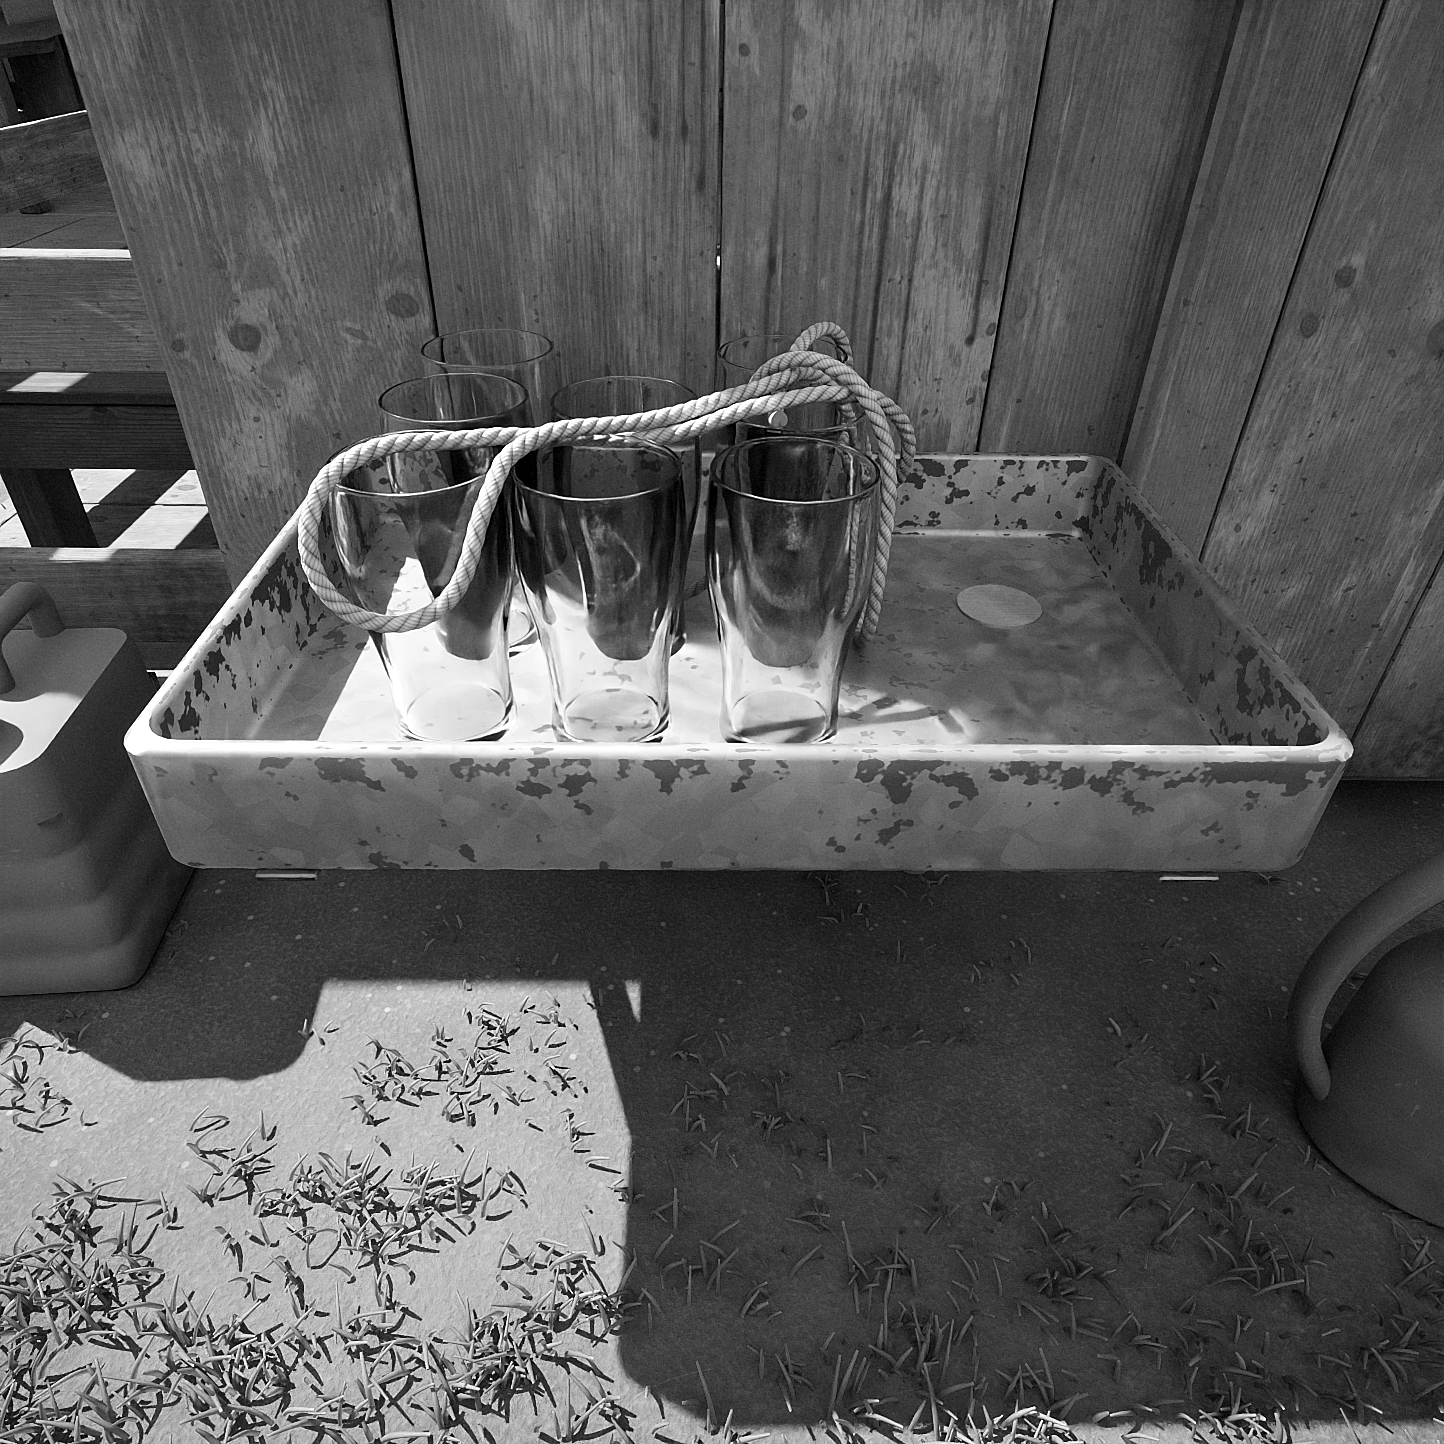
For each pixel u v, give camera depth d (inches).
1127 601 26.68
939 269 26.52
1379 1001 25.64
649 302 26.93
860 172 25.15
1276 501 30.54
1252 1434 22.24
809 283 26.69
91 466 41.81
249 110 24.20
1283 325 27.48
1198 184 24.51
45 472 49.22
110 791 30.44
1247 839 18.76
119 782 31.05
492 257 26.22
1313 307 27.20
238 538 30.85
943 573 28.13
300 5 23.00
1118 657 24.75
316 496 17.44
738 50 23.62
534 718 22.33
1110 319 27.32
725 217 25.72
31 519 49.87
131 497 61.55
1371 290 26.95
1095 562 28.69
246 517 30.44
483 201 25.44
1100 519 28.60
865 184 25.31
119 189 25.17
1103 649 25.04
